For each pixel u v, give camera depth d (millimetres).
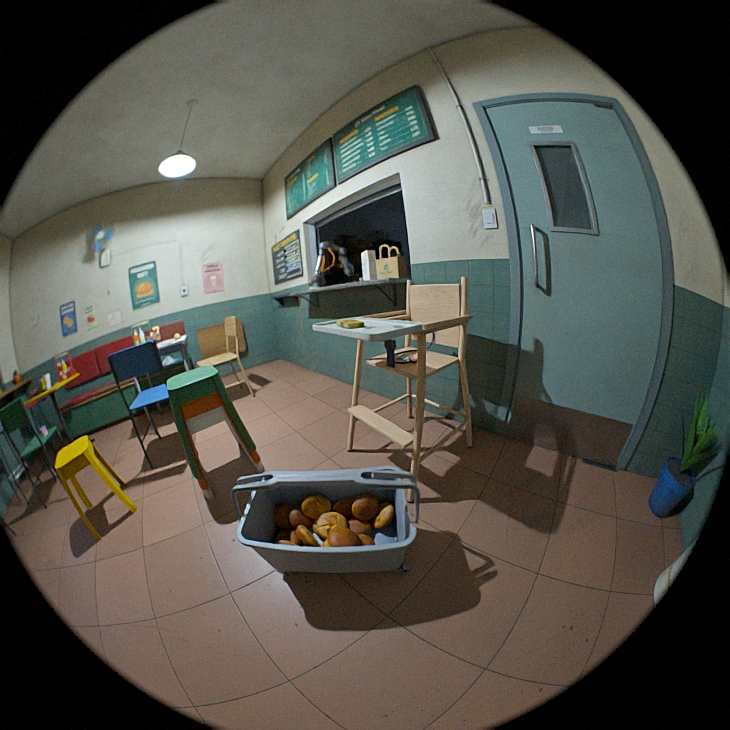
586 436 708
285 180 2006
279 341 3272
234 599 400
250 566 555
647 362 372
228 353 2101
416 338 1179
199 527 685
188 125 813
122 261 1487
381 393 1904
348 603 440
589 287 581
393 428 910
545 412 909
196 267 2252
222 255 2457
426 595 432
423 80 576
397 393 1762
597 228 432
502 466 922
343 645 285
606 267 472
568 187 1634
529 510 622
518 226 764
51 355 861
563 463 772
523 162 563
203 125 920
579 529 401
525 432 1024
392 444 1272
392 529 650
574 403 763
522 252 801
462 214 961
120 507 611
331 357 2322
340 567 477
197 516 744
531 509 622
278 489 711
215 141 1252
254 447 1056
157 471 990
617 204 277
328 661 225
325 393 2057
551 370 849
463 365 954
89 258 1094
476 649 181
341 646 281
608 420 592
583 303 631
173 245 1941
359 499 675
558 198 2218
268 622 342
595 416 660
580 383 723
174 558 484
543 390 903
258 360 3164
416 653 230
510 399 1071
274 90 791
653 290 271
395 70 611
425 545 631
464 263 1069
